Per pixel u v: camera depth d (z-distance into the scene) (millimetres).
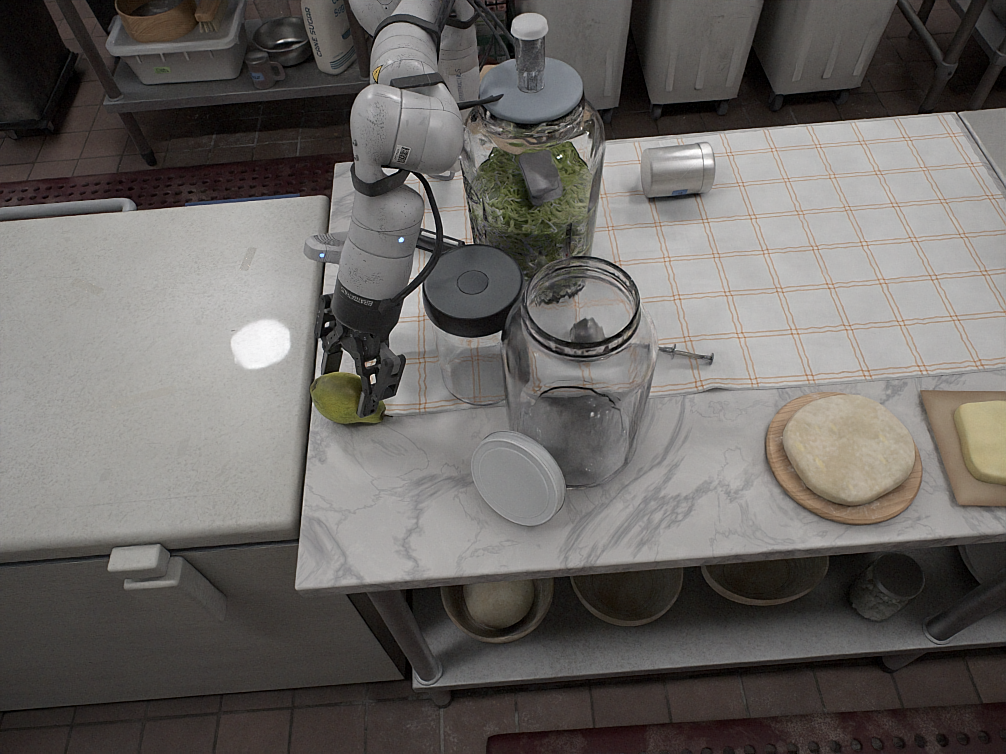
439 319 785
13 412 997
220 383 1006
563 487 776
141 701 1610
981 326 952
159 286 1113
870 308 977
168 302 1094
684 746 1495
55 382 1022
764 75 2734
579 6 2198
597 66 2371
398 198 722
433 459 885
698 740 1501
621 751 1496
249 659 1365
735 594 1347
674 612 1411
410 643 1151
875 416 845
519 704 1567
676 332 970
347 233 822
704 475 855
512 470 788
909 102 2605
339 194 1155
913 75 2690
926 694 1538
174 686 1492
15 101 2583
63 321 1083
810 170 1130
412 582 809
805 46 2353
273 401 985
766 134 1182
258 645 1295
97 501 915
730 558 810
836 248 1039
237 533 895
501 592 1373
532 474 774
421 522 840
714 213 1089
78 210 1254
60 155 2680
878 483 800
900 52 2769
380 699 1589
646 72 2539
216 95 2384
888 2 2252
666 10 2233
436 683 1361
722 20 2264
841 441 828
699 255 1044
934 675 1558
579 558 807
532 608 1417
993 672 1555
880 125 1180
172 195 2508
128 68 2490
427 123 673
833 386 913
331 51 2327
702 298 1000
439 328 799
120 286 1117
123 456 950
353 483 872
